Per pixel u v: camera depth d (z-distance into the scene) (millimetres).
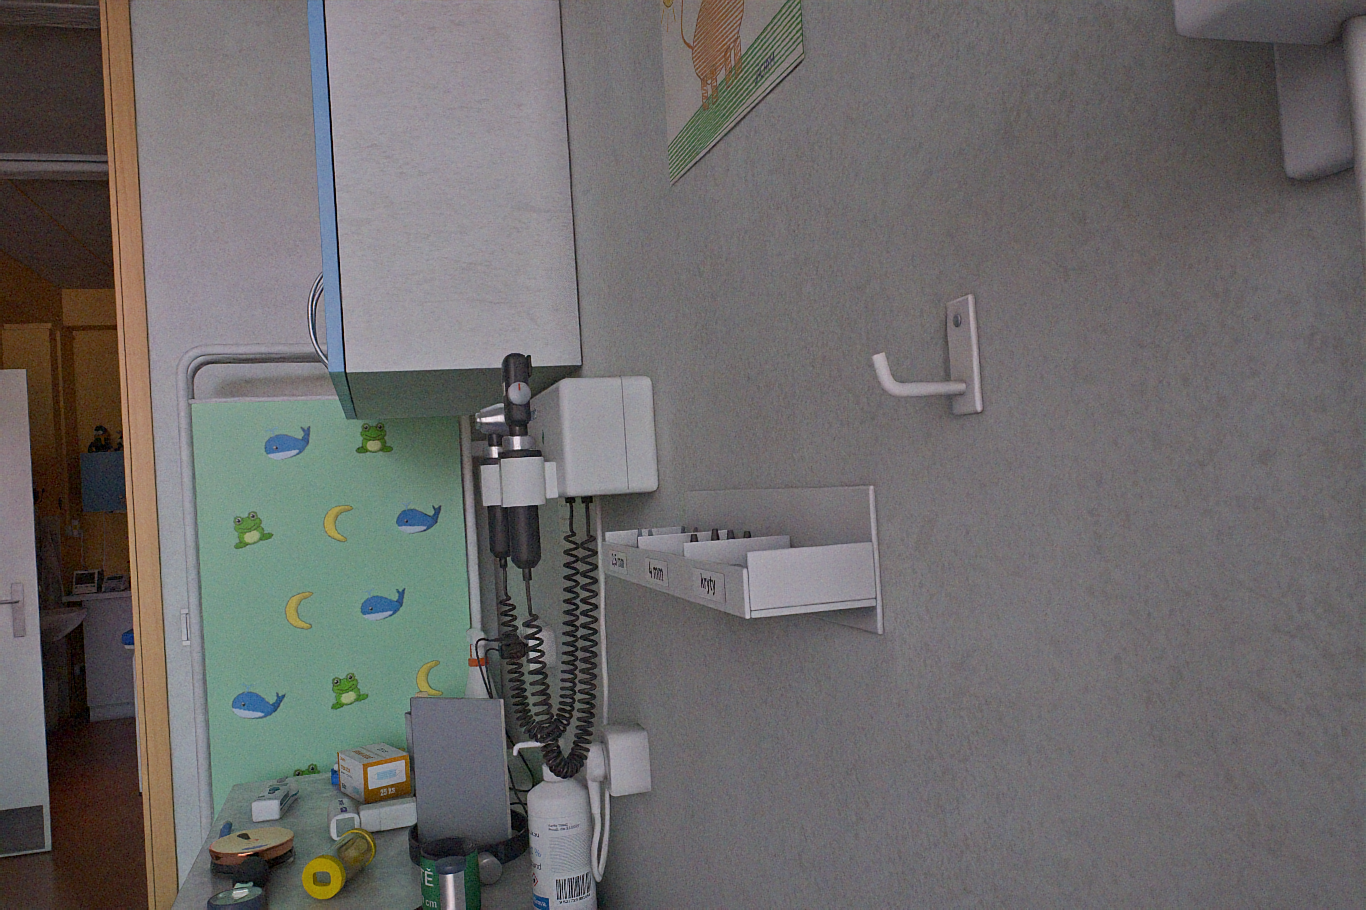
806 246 646
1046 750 438
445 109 1302
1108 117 381
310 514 2139
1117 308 382
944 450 503
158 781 2314
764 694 763
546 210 1331
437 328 1290
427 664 2218
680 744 992
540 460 1023
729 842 863
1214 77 333
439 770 1487
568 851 1200
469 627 2256
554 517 1626
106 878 4095
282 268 2430
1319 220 299
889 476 558
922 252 512
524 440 1018
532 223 1326
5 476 4462
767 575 555
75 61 3833
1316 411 304
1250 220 322
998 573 465
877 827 596
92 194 5420
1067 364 411
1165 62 352
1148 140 362
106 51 2336
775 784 751
